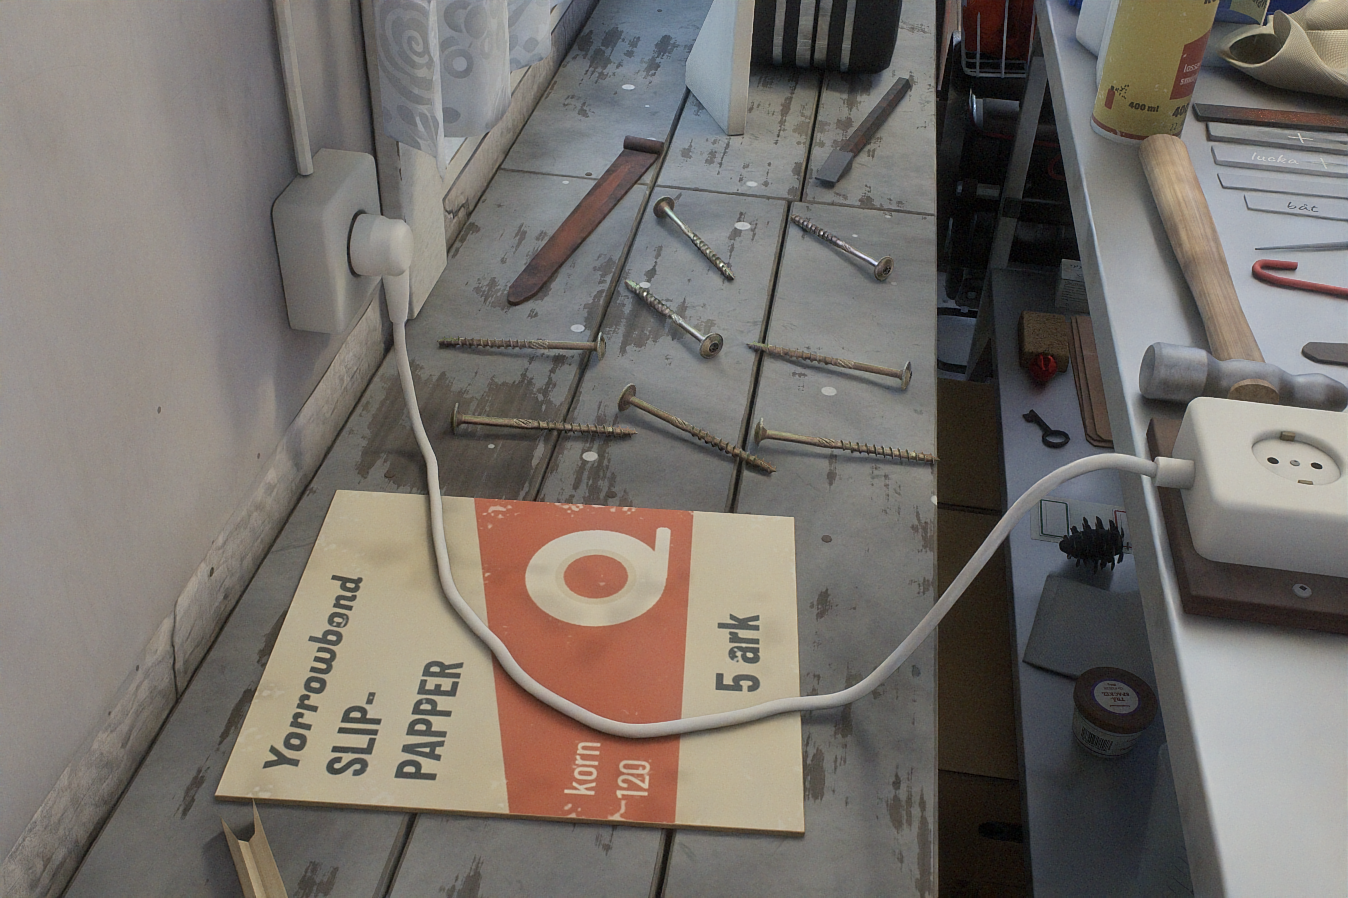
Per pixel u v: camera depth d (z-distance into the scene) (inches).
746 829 25.23
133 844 24.56
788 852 25.02
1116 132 37.88
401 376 33.54
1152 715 49.94
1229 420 24.20
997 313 77.09
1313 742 20.47
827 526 32.57
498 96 31.39
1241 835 19.03
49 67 20.74
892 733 27.44
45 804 23.45
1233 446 23.57
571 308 40.10
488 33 30.01
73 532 23.10
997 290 79.19
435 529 31.20
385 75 29.83
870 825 25.59
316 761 26.05
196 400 27.07
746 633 29.32
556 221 44.43
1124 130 37.71
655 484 33.58
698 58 52.03
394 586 30.03
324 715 26.97
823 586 30.86
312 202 29.54
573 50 56.65
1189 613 22.60
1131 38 36.43
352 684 27.66
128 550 25.08
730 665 28.54
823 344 39.10
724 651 28.86
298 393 32.36
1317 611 22.17
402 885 24.11
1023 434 67.73
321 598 29.63
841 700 27.52
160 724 27.57
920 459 34.58
